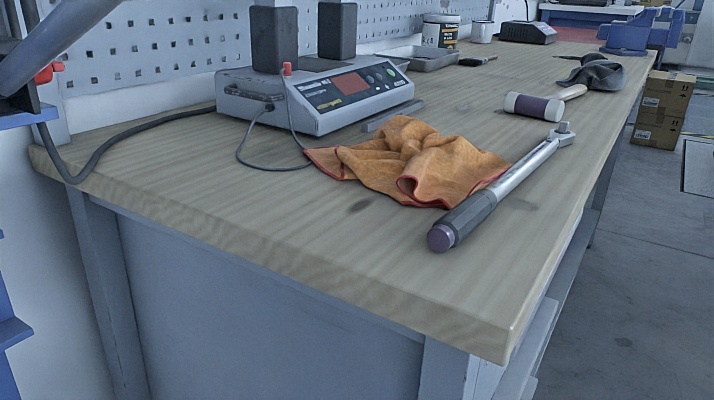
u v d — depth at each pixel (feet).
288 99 2.455
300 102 2.472
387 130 2.310
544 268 1.500
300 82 2.578
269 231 1.638
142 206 1.947
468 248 1.581
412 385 1.839
